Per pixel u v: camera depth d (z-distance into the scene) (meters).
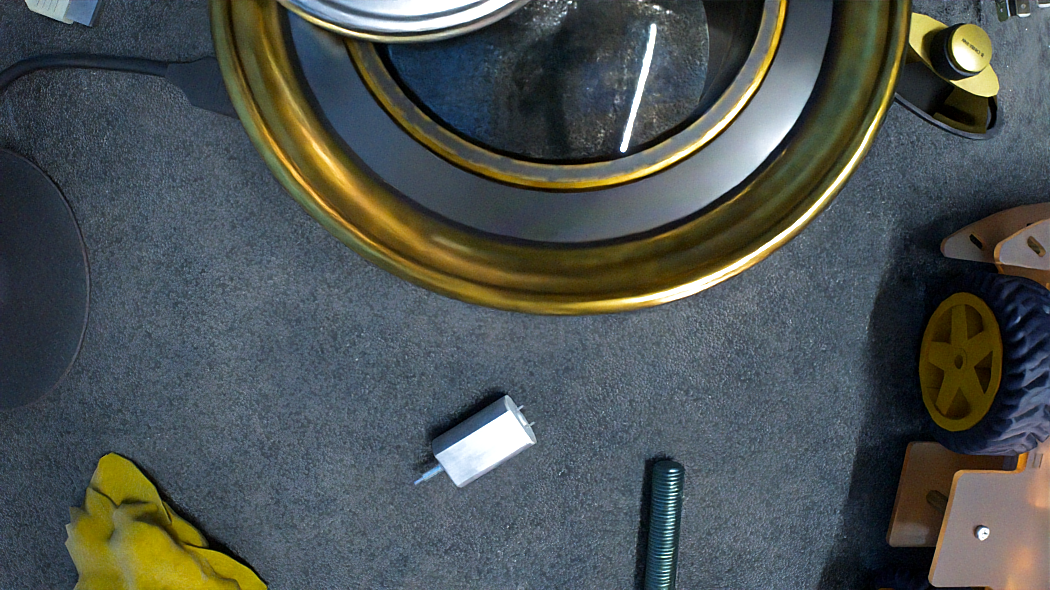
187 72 0.233
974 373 0.208
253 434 0.257
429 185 0.145
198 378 0.255
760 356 0.251
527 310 0.136
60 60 0.237
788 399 0.253
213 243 0.250
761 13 0.141
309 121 0.139
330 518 0.260
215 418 0.257
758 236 0.135
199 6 0.240
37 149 0.247
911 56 0.219
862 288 0.248
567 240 0.146
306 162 0.137
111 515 0.241
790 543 0.259
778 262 0.248
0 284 0.250
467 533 0.260
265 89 0.136
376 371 0.254
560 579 0.262
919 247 0.246
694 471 0.256
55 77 0.244
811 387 0.252
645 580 0.255
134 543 0.230
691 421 0.254
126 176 0.247
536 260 0.141
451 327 0.252
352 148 0.145
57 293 0.250
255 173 0.247
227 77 0.132
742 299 0.249
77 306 0.251
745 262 0.135
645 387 0.253
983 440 0.201
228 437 0.257
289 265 0.250
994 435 0.195
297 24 0.142
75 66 0.239
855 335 0.250
